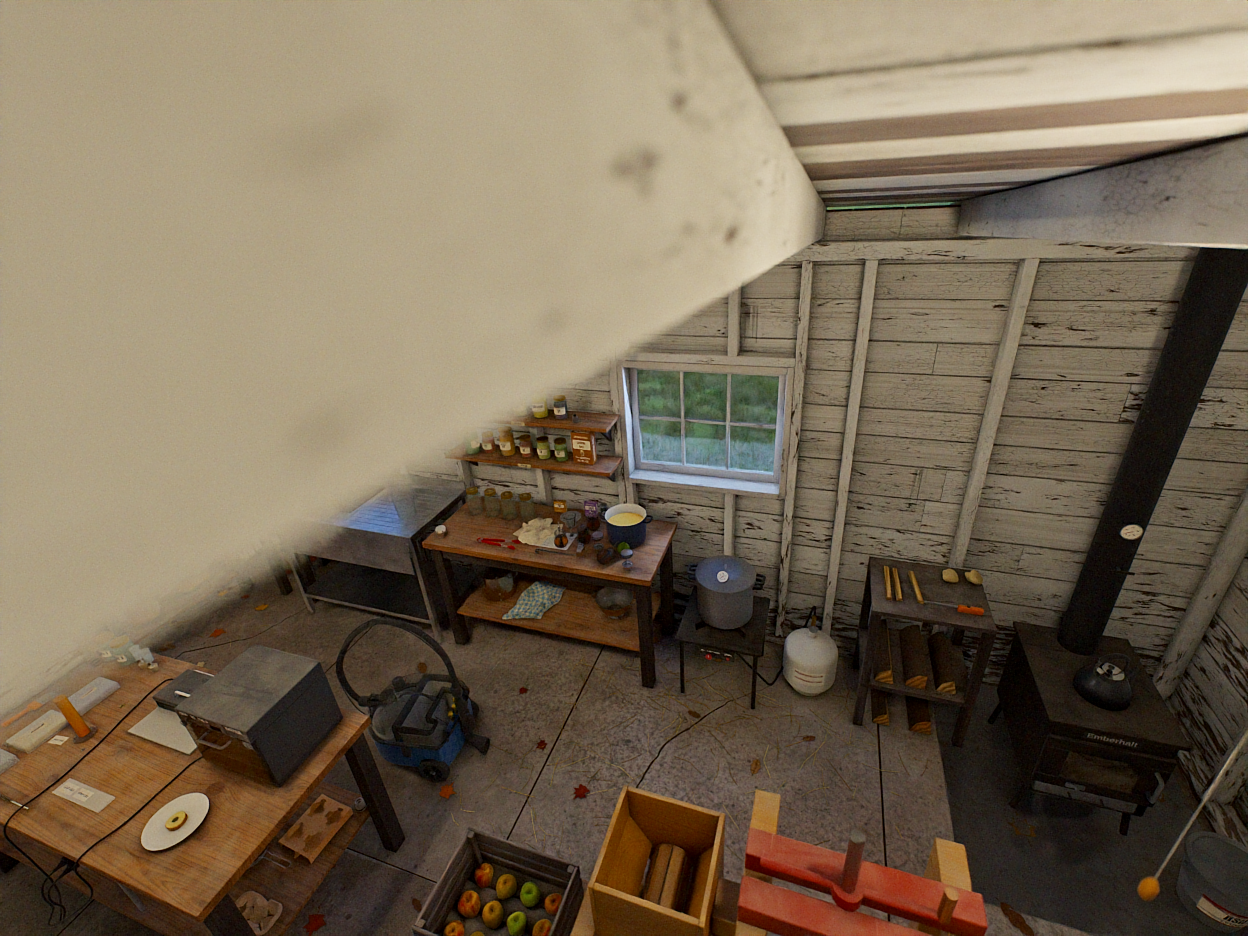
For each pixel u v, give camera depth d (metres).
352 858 2.685
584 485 3.792
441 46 0.096
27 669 0.052
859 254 2.578
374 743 3.236
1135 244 2.253
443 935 2.013
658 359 3.120
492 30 0.108
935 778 2.868
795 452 3.102
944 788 2.820
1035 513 2.934
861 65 0.391
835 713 3.239
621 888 1.575
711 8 0.284
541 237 0.134
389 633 4.033
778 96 0.465
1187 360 2.039
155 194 0.058
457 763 3.094
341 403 0.083
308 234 0.075
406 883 2.574
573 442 3.374
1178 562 2.818
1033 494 2.895
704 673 3.550
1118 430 2.646
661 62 0.204
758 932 1.340
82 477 0.054
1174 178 0.893
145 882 1.854
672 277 0.245
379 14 0.083
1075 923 2.295
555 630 3.543
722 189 0.328
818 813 2.746
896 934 1.264
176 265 0.060
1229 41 0.355
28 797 2.148
